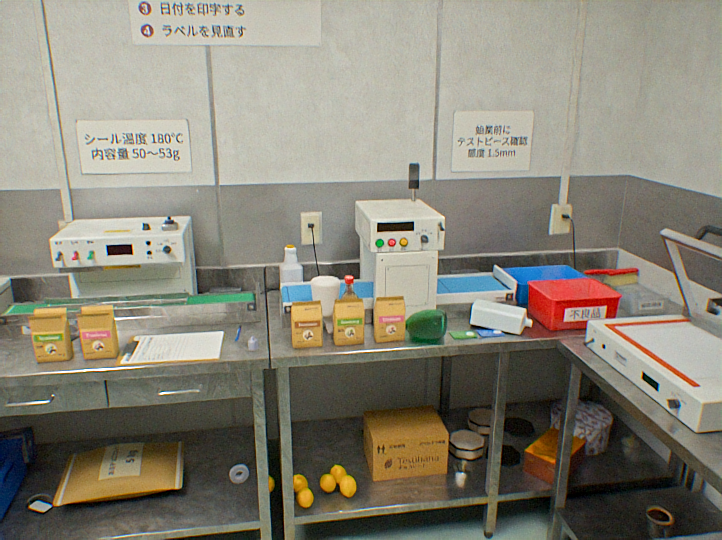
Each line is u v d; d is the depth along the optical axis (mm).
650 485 2631
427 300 2129
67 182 2302
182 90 2286
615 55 2518
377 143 2466
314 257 2567
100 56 2206
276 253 2535
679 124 2345
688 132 2298
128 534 2068
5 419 2561
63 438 2629
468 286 2305
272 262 2544
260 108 2351
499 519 2428
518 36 2429
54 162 2289
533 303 2231
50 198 2324
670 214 2420
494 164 2569
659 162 2472
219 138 2360
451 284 2328
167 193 2390
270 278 2538
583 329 2134
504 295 2237
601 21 2465
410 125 2466
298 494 2164
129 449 2324
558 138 2586
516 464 2445
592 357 1916
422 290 2114
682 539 1909
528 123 2540
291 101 2362
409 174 2527
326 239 2552
